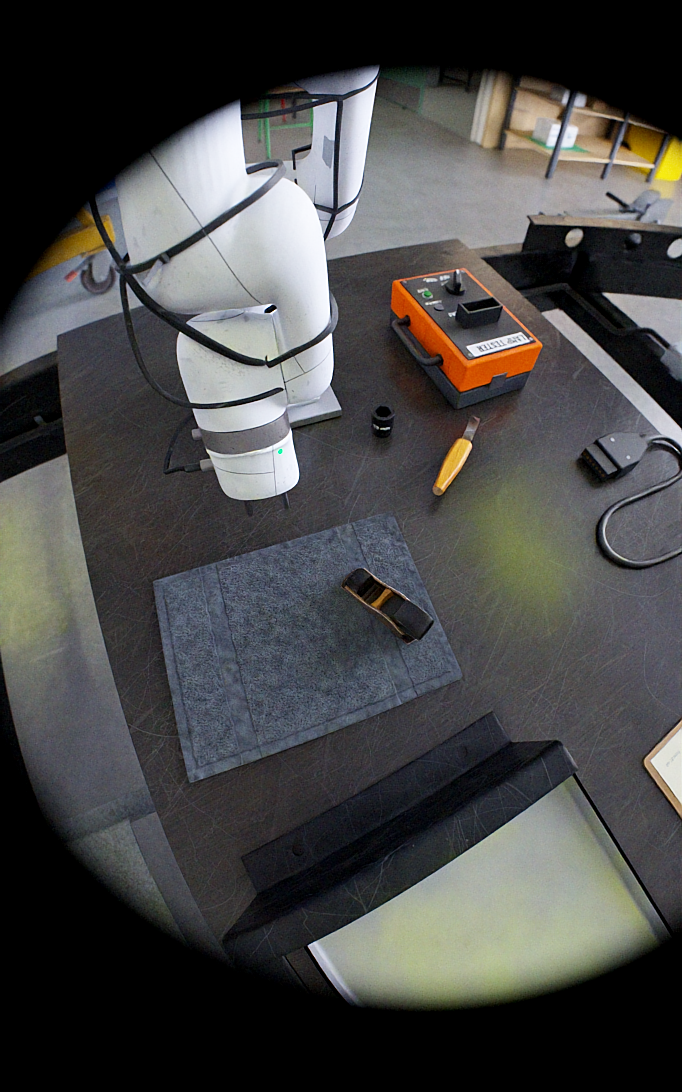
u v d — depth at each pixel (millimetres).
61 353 595
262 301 264
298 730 397
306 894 259
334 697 416
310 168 339
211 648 422
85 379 574
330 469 549
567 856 305
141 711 387
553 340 742
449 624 470
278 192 221
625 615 502
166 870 740
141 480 507
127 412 554
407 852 263
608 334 1065
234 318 294
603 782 409
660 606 514
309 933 231
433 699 431
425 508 539
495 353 571
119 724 860
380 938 265
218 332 286
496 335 588
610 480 601
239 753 380
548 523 551
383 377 641
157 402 568
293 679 419
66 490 1107
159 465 520
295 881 312
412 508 536
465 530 531
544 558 526
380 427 563
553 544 537
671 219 2601
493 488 567
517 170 2608
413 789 385
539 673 457
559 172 2715
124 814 445
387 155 2482
